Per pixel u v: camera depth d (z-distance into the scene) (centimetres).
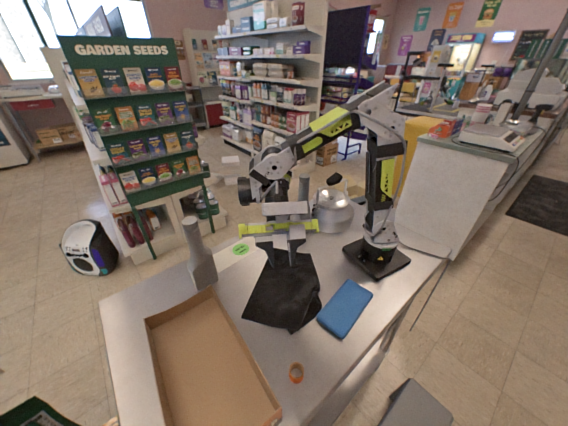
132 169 150.8
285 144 50.1
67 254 160.2
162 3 413.9
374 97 42.7
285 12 269.5
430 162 159.6
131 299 58.8
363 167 338.1
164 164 161.5
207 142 438.9
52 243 204.3
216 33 484.1
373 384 115.8
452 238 166.2
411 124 225.6
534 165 340.9
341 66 340.4
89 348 130.8
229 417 39.4
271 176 49.6
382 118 44.5
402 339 134.0
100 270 168.7
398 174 256.7
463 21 680.7
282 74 271.2
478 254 190.4
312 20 246.7
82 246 160.2
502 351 128.3
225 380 43.9
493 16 632.6
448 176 154.2
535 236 208.8
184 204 230.7
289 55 251.1
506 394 112.1
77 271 172.0
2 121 320.4
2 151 328.7
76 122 292.3
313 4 239.4
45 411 37.0
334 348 48.8
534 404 108.9
